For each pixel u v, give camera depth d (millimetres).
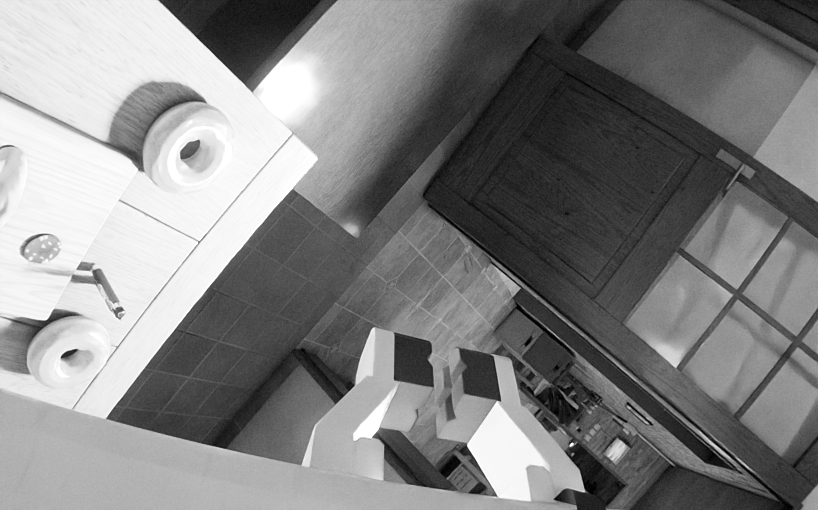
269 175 657
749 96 2108
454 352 133
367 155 1279
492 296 4070
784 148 1996
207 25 1057
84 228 487
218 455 79
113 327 617
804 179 1933
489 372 127
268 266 1985
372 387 111
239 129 578
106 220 522
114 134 470
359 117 1174
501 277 3943
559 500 101
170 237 602
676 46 2293
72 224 474
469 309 3881
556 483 105
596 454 7001
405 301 3029
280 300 2174
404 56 1147
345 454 95
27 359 519
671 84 2250
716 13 2270
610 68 2374
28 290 476
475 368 127
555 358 4471
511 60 1448
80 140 430
